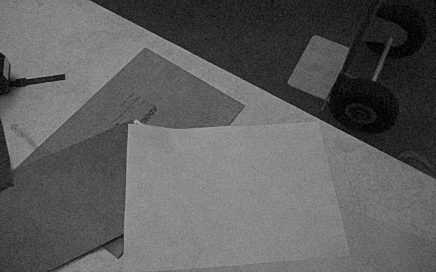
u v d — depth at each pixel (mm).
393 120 1511
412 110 1739
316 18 2006
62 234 540
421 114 1730
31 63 695
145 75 681
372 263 532
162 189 569
